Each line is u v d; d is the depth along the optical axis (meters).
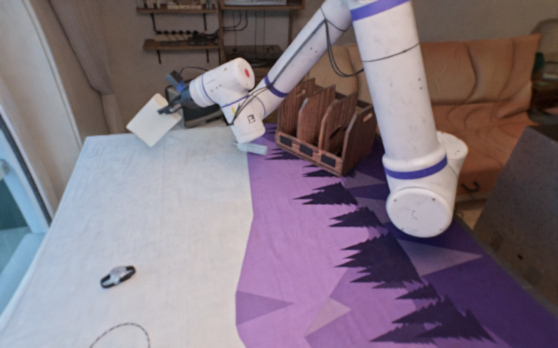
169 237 1.088
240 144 1.488
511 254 1.992
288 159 1.474
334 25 0.970
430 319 0.892
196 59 2.760
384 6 0.746
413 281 0.984
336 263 1.026
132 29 2.551
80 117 1.943
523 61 2.863
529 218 1.867
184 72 2.798
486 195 2.578
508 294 0.967
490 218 2.120
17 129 1.691
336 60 2.546
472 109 2.872
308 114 1.426
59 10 1.771
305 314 0.889
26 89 1.715
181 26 2.605
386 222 1.177
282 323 0.867
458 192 2.411
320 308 0.904
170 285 0.946
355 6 0.777
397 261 1.041
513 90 2.898
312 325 0.865
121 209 1.186
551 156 1.737
